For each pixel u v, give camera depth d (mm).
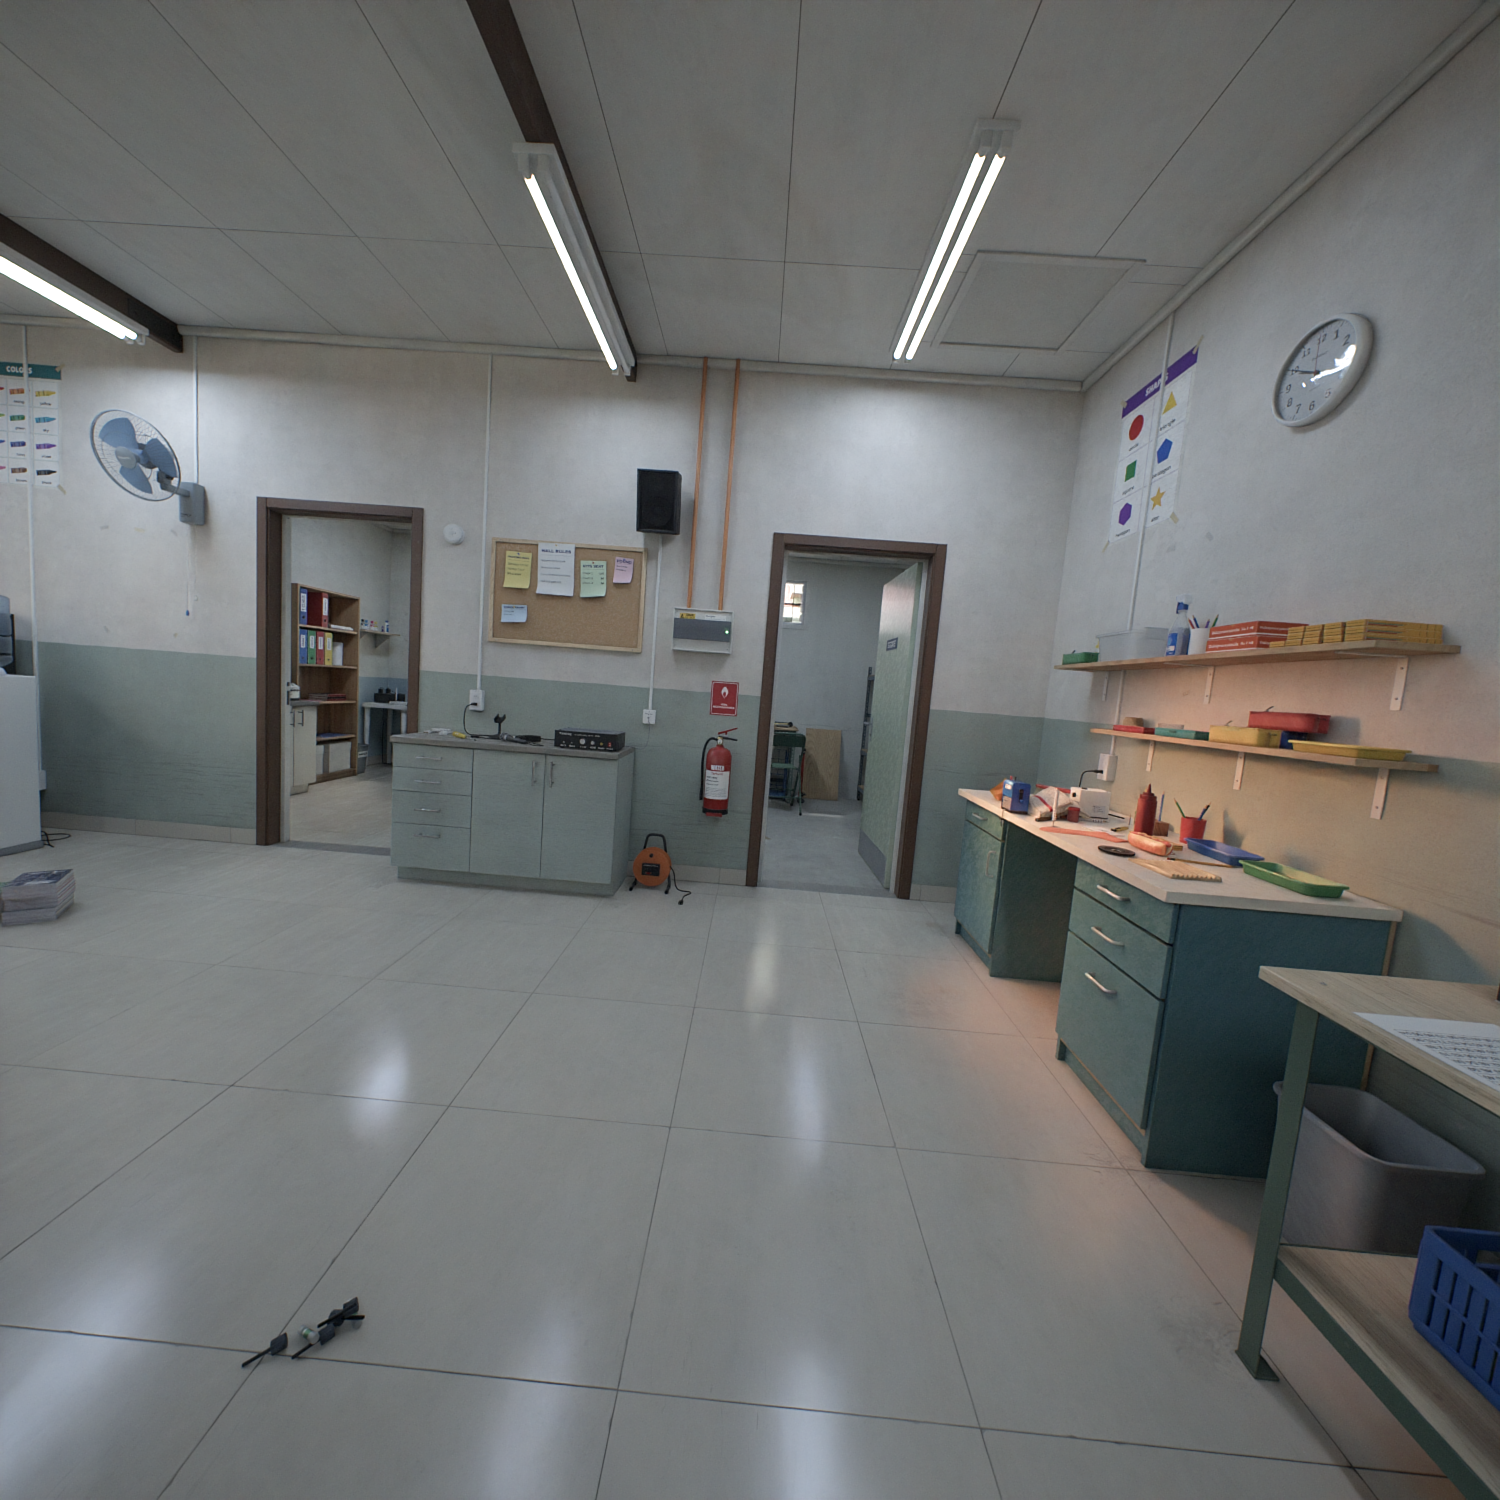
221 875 3111
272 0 1649
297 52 1786
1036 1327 1143
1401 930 1496
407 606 6839
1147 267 2382
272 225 2517
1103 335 2828
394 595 6832
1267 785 1917
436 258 2645
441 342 3311
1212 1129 1556
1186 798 2267
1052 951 2597
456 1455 894
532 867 3162
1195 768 2233
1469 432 1435
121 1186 1294
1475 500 1411
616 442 3365
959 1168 1521
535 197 1994
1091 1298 1208
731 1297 1156
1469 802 1376
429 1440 909
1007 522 3339
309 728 5042
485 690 3517
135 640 3554
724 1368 1035
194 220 2523
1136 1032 1617
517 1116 1584
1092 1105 1805
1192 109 1754
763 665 3442
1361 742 1631
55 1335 1009
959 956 2801
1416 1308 950
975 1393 1026
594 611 3441
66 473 3476
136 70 1880
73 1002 1933
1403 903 1496
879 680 4244
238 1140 1438
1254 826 1953
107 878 2959
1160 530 2542
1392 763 1445
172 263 2818
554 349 3296
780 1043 2002
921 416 3302
